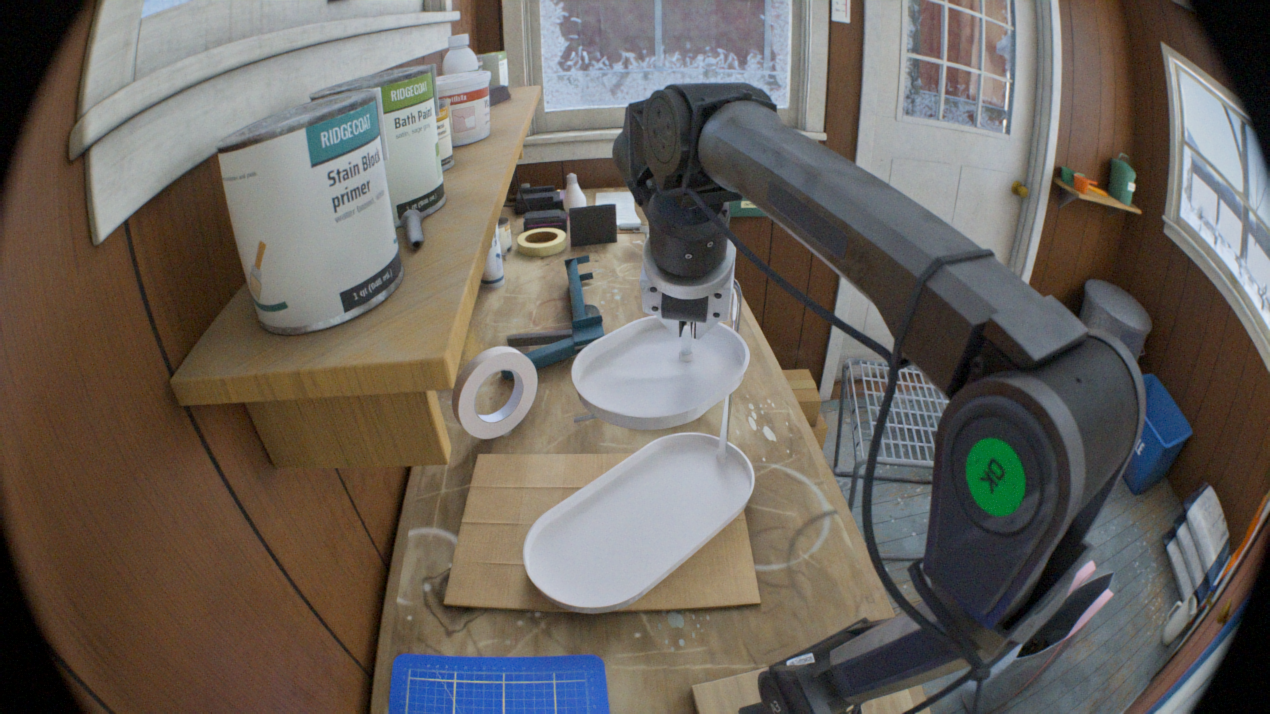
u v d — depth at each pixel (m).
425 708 0.448
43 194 0.095
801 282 1.947
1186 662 0.367
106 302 0.188
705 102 0.302
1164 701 0.219
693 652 0.517
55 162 0.100
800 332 2.066
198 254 0.295
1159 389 1.703
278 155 0.235
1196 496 1.142
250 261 0.268
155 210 0.235
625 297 1.104
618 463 0.736
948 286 0.179
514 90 1.047
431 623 0.537
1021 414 0.135
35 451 0.099
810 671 0.308
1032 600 0.193
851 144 1.671
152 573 0.202
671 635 0.534
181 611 0.221
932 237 0.199
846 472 1.899
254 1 0.332
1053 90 1.524
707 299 0.453
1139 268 1.840
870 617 0.532
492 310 1.075
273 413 0.362
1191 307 1.425
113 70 0.128
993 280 0.177
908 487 1.839
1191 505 1.135
